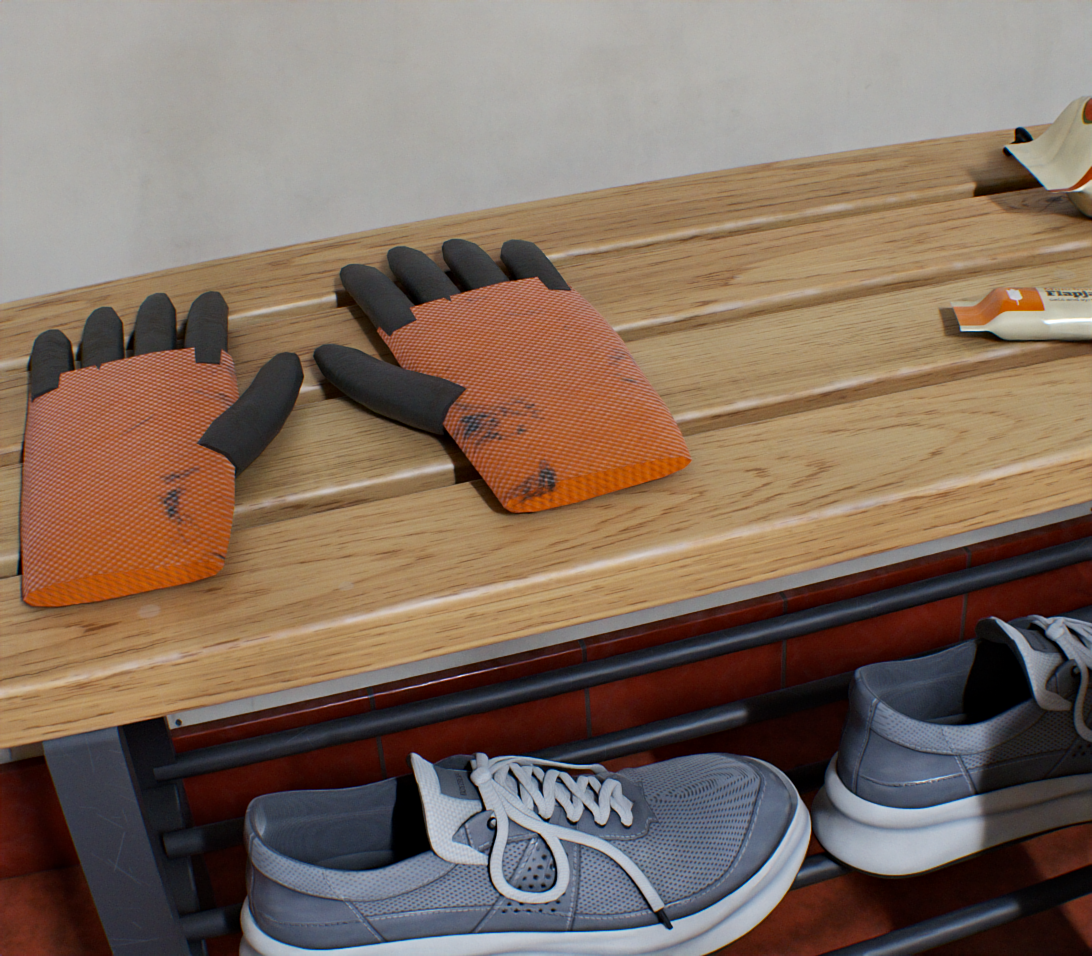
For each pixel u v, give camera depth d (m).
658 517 0.640
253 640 0.591
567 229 0.878
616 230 0.873
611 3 0.933
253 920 0.814
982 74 1.024
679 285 0.812
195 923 0.876
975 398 0.703
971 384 0.713
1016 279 0.799
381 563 0.625
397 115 0.930
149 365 0.732
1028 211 0.870
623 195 0.913
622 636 1.151
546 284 0.777
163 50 0.871
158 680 0.587
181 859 0.939
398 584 0.613
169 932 0.661
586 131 0.969
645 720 1.194
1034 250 0.829
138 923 0.654
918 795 0.854
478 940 0.809
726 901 0.825
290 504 0.672
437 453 0.691
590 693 1.166
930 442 0.675
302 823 0.835
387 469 0.682
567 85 0.951
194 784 1.107
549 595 0.618
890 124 1.024
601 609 0.628
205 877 1.043
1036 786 0.871
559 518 0.644
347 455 0.694
